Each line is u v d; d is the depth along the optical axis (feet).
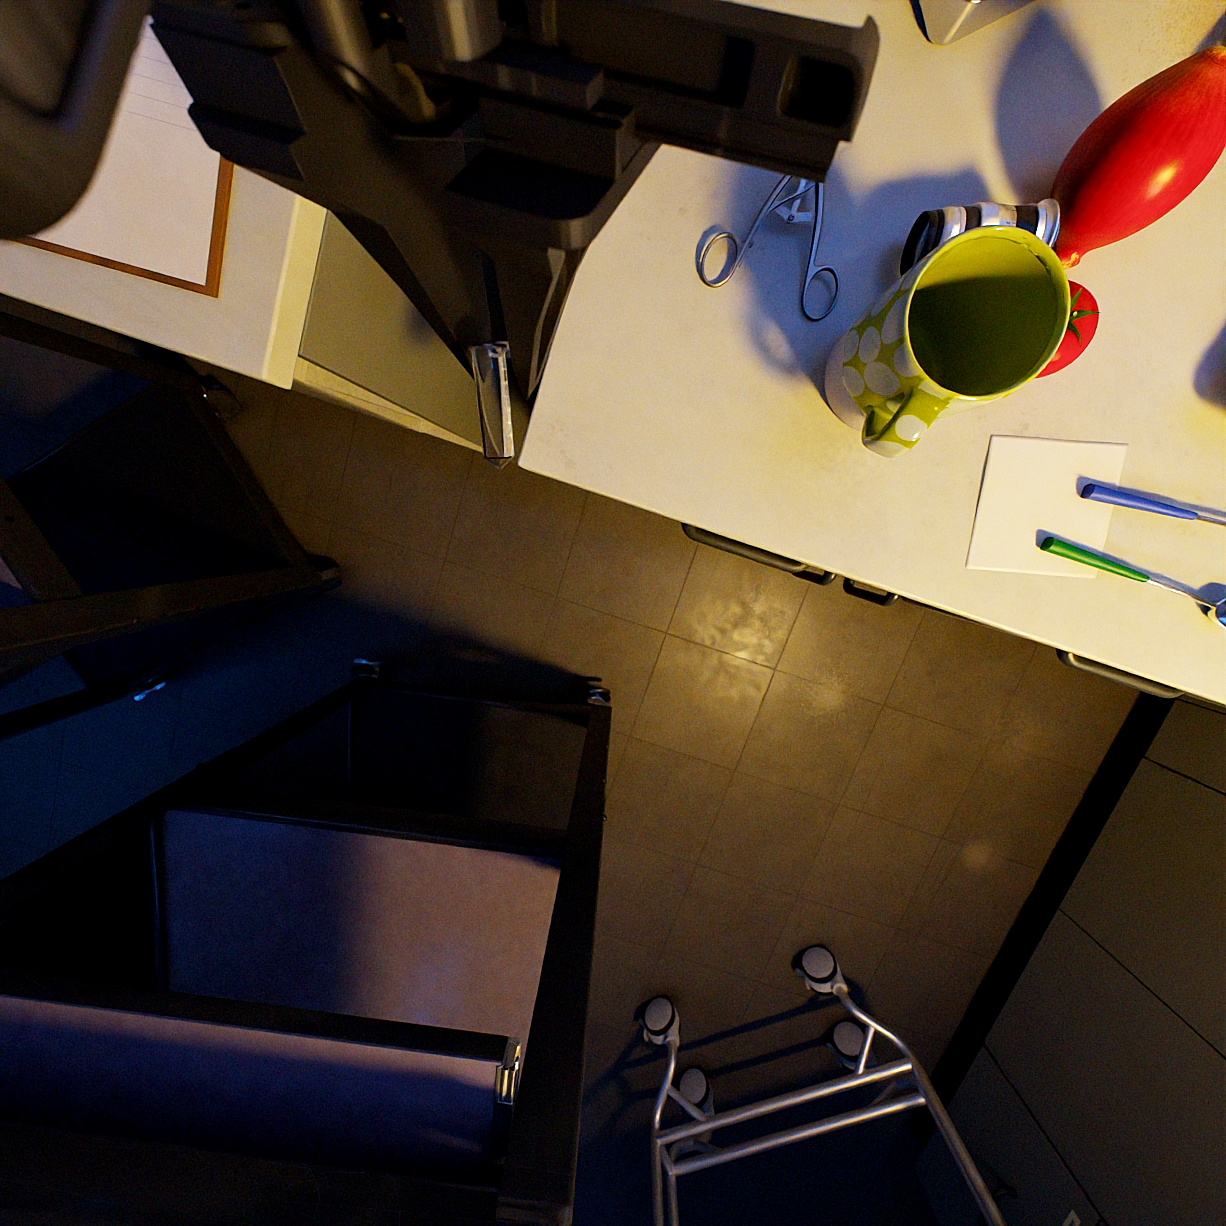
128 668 3.756
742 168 1.032
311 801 2.272
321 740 4.500
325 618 4.306
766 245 1.055
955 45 0.984
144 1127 1.249
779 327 1.081
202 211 1.066
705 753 4.396
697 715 4.339
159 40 0.291
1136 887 3.681
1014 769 4.324
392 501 4.117
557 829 2.283
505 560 4.168
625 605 4.197
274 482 4.124
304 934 2.269
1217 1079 2.993
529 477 4.047
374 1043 1.195
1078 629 1.168
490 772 3.802
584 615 4.224
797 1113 5.010
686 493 1.146
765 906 4.630
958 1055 4.789
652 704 4.336
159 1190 0.999
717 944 4.715
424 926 2.242
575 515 4.086
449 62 0.266
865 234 1.045
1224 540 1.124
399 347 1.629
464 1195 1.044
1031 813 4.387
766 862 4.554
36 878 1.677
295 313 1.164
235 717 4.491
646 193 1.046
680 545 4.098
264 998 2.335
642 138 0.294
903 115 1.007
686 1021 4.871
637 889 4.645
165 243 1.080
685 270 1.068
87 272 1.110
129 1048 1.210
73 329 3.973
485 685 4.359
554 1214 1.026
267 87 0.291
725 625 4.197
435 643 4.310
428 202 0.410
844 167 1.026
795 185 1.034
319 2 0.231
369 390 1.572
